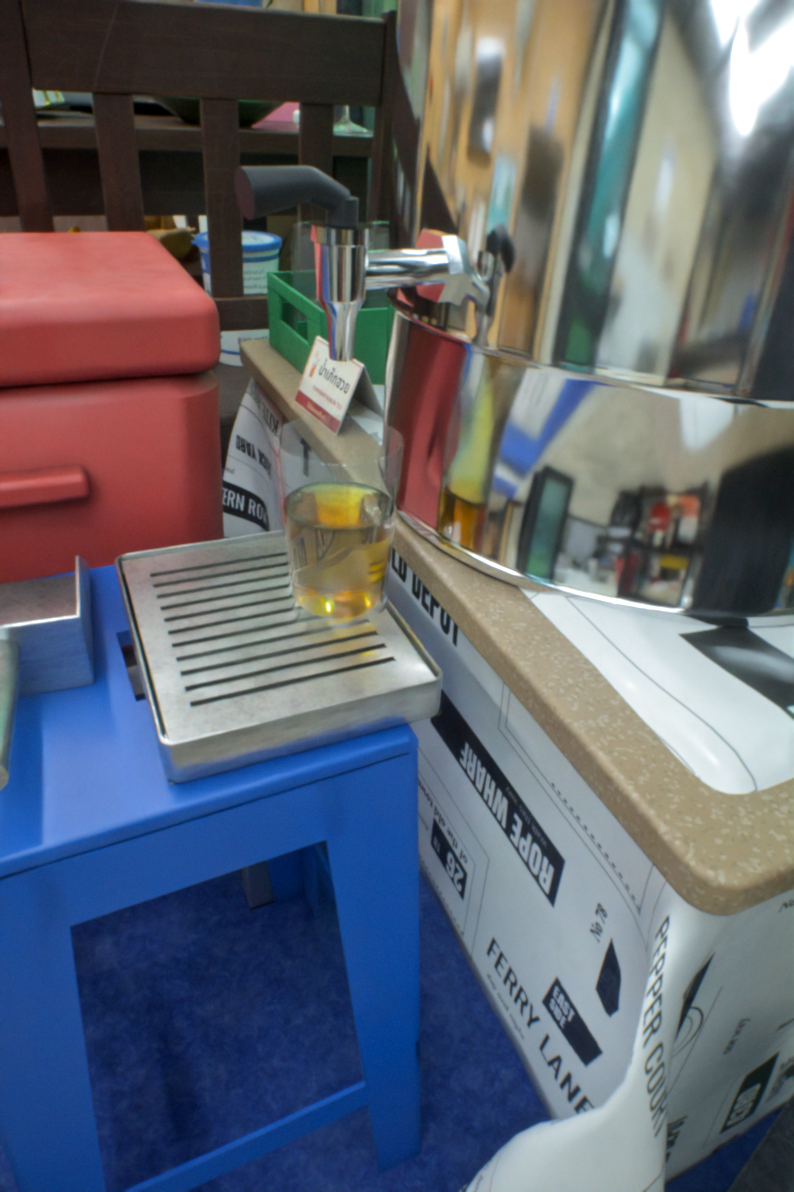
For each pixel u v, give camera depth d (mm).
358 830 469
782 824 328
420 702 455
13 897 380
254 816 426
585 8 325
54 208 1077
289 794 430
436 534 502
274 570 546
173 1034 791
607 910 428
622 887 407
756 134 321
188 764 407
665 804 334
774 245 341
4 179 1038
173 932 885
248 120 1123
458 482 473
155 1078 755
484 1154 716
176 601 507
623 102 332
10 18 693
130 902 415
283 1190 683
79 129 1003
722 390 375
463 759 572
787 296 351
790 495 405
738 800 338
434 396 467
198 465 627
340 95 842
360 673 456
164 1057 772
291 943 882
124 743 436
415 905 531
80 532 614
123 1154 698
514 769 501
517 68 353
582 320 382
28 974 407
